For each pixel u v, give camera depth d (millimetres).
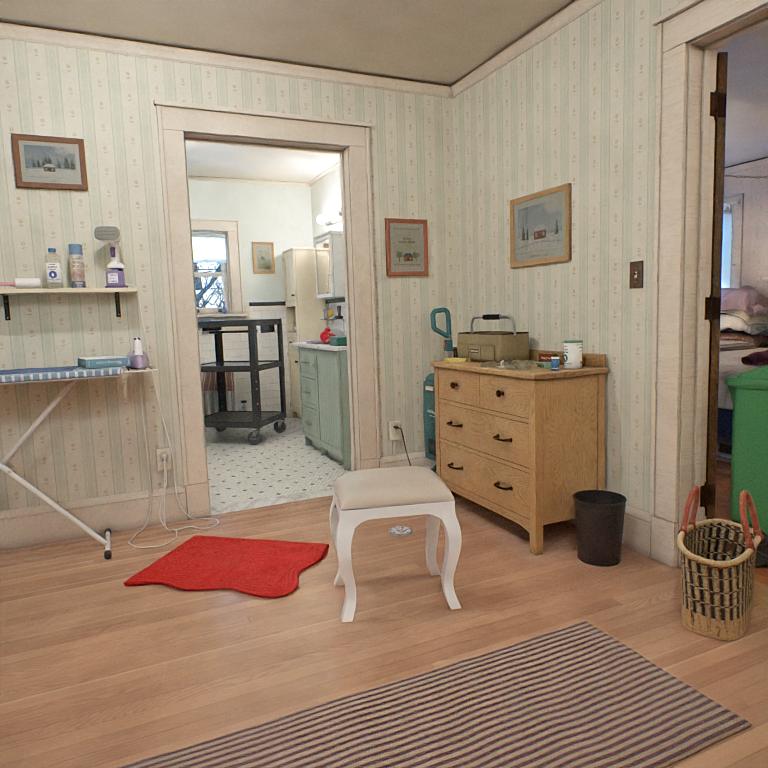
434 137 3704
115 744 1548
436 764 1435
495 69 3309
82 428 3030
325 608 2227
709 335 2450
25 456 2936
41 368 2824
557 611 2148
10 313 2858
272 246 6201
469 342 3241
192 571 2546
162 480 3212
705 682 1719
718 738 1484
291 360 6274
